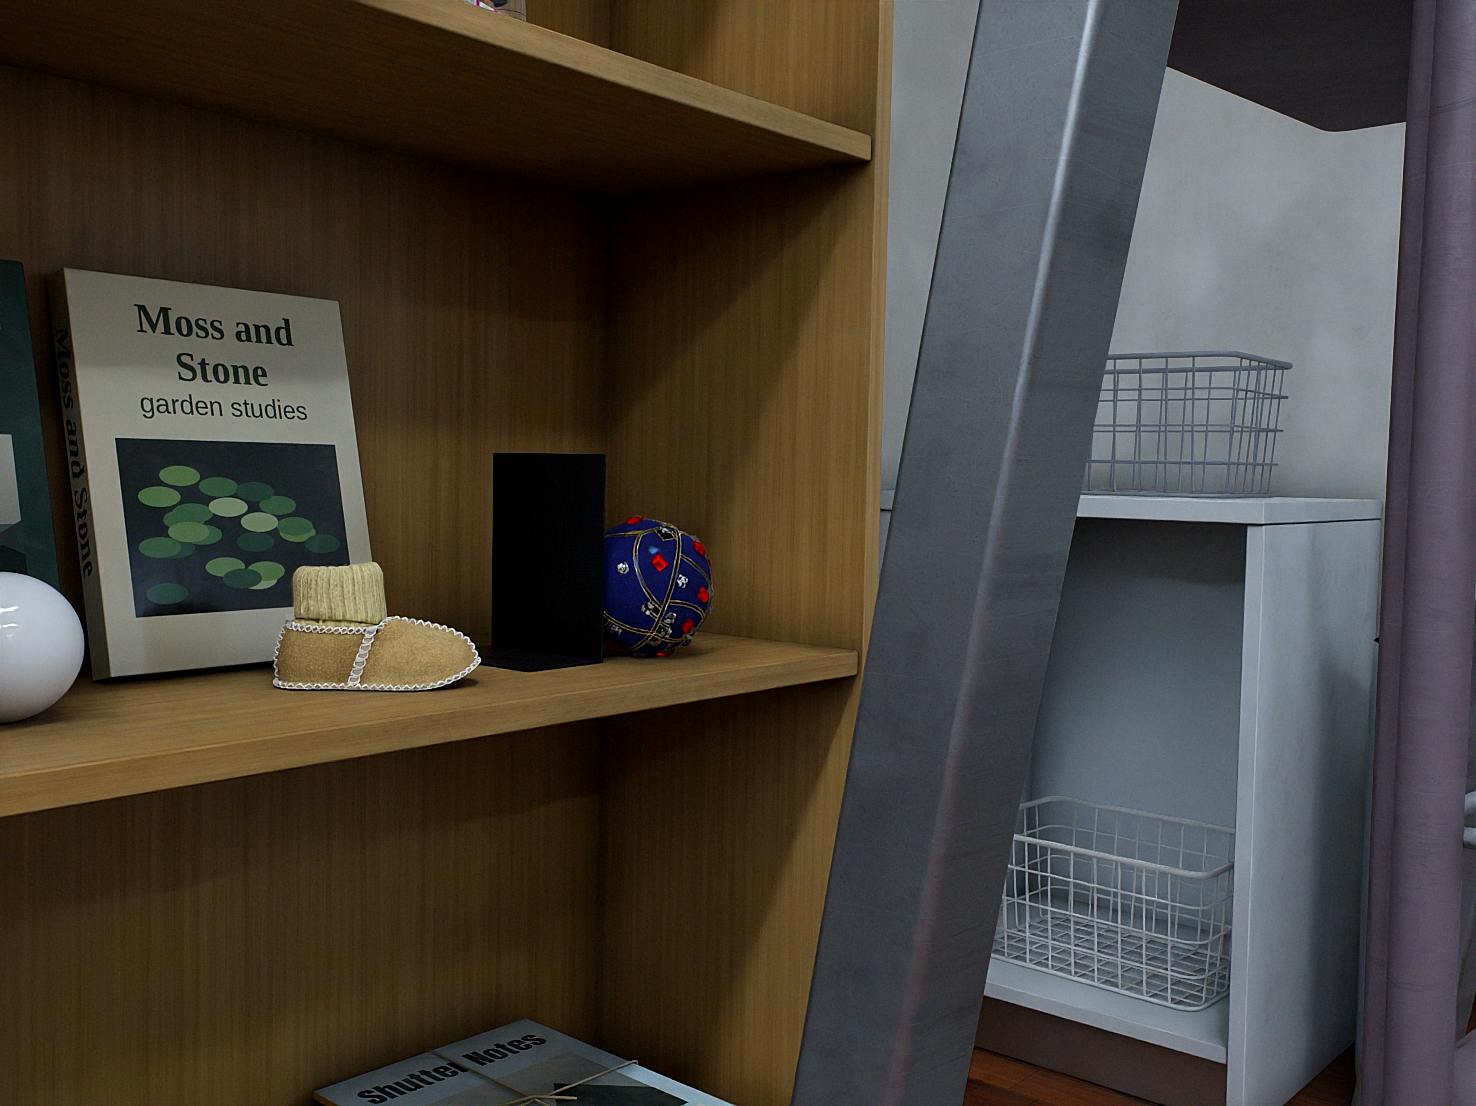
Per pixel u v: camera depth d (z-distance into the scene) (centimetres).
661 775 129.7
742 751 123.5
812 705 118.6
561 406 128.6
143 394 94.9
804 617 118.8
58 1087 97.5
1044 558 37.5
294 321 104.6
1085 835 189.8
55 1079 97.3
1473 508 28.3
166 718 79.6
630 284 130.0
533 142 108.8
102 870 98.9
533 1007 130.0
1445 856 28.6
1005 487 35.7
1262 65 67.8
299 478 102.7
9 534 87.1
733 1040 125.3
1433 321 28.3
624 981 133.5
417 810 118.8
